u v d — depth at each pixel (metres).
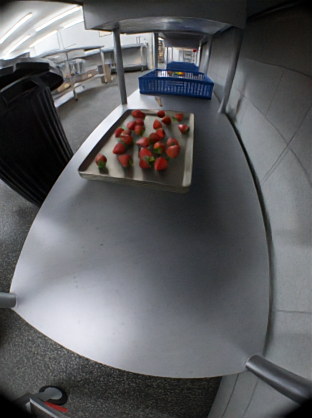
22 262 0.250
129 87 1.876
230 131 0.566
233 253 0.280
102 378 0.227
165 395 0.193
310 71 0.116
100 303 0.225
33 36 1.951
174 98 0.802
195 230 0.314
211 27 0.292
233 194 0.368
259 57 0.300
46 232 0.303
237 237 0.301
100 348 0.169
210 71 1.236
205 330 0.194
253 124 0.463
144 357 0.164
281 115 0.281
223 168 0.424
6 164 0.317
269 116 0.344
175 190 0.340
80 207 0.346
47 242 0.289
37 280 0.233
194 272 0.263
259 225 0.315
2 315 0.276
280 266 0.256
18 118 0.265
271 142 0.352
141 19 0.254
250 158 0.502
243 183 0.391
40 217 0.327
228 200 0.358
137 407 0.147
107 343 0.177
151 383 0.231
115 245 0.295
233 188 0.380
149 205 0.350
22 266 0.244
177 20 0.265
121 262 0.275
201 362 0.153
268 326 0.205
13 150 0.309
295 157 0.247
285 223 0.275
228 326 0.193
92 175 0.357
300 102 0.190
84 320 0.200
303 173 0.221
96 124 1.099
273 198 0.342
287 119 0.258
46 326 0.175
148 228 0.317
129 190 0.375
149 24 0.326
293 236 0.237
